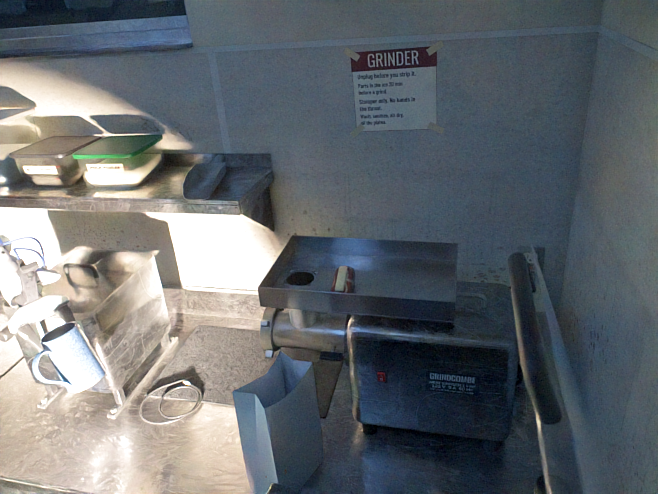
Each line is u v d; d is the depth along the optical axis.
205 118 1.457
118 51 1.404
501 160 1.310
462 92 1.260
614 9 1.024
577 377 1.201
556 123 1.239
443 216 1.415
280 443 1.017
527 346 0.309
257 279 1.666
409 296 1.114
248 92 1.392
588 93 1.194
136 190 1.382
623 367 0.878
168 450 1.249
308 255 1.312
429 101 1.287
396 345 1.088
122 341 1.350
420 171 1.374
